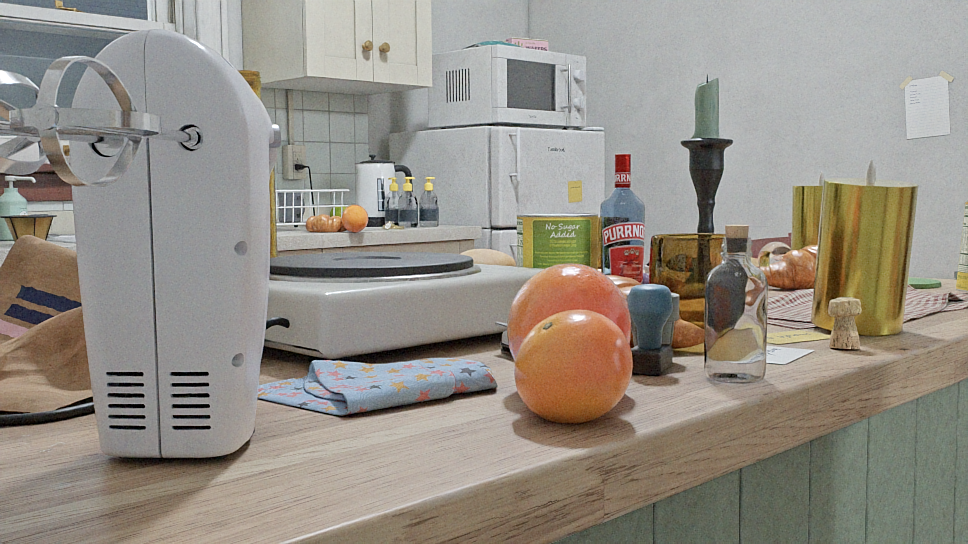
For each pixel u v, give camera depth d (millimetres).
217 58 439
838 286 805
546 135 3283
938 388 770
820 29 3194
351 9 3037
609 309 565
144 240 434
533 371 505
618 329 518
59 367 635
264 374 661
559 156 3336
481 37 3936
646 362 642
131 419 441
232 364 448
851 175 3152
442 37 3789
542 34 4073
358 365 635
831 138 3192
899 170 3040
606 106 3855
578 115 3477
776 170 3343
